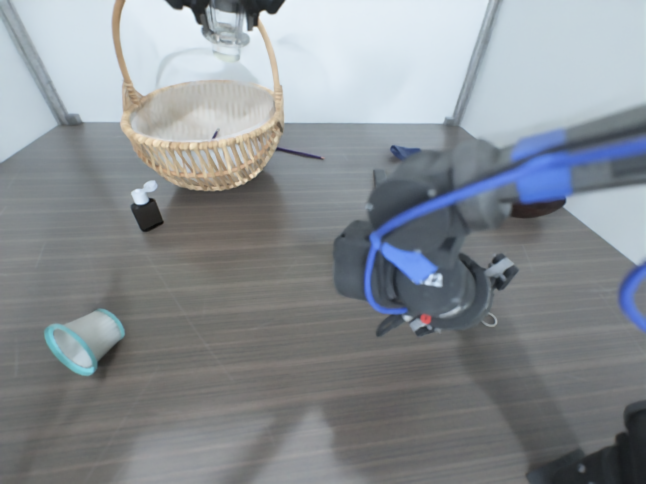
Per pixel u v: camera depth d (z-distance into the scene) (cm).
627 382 39.7
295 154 87.0
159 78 92.3
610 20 60.3
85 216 60.3
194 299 46.2
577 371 40.5
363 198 70.8
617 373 40.6
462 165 16.7
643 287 53.2
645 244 56.2
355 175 79.2
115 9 53.0
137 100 64.3
